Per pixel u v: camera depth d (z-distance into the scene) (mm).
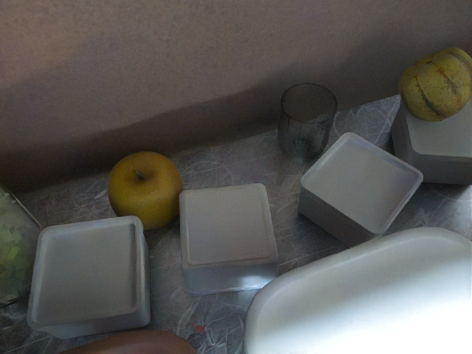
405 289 325
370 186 492
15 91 463
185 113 587
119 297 417
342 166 510
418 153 513
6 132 504
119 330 461
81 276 429
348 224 475
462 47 693
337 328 308
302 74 607
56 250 448
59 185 615
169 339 302
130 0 425
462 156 509
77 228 459
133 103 538
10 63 434
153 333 305
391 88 716
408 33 617
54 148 553
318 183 496
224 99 592
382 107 660
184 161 600
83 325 417
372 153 522
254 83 587
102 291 420
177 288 489
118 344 301
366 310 315
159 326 463
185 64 517
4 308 477
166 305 477
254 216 462
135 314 406
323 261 337
